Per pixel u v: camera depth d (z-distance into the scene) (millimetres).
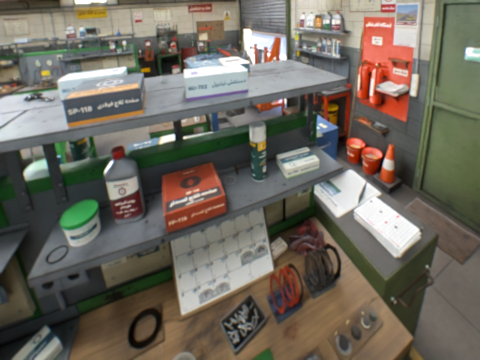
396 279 889
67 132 538
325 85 888
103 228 667
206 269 871
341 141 3813
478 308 1440
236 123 4623
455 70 2136
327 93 3318
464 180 2122
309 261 957
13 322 701
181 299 813
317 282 894
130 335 726
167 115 645
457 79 2126
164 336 745
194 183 775
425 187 2517
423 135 2468
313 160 942
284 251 1070
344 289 888
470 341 1280
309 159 951
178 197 710
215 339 742
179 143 911
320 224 1213
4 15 5599
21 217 674
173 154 873
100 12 6657
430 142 2433
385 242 976
